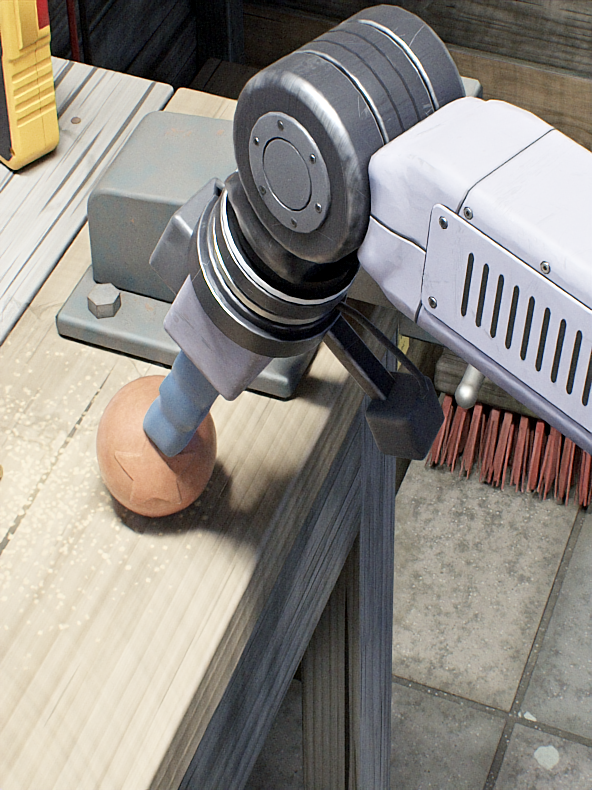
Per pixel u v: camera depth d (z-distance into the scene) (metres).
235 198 0.769
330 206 0.718
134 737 0.860
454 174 0.682
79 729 0.863
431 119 0.718
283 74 0.713
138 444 0.914
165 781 0.865
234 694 1.040
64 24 2.026
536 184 0.681
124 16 2.154
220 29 2.346
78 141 1.174
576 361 0.668
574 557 2.147
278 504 0.960
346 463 1.170
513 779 1.938
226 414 1.005
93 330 1.034
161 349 1.023
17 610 0.912
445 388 2.173
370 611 1.304
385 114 0.715
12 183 1.145
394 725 1.985
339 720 1.346
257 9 2.366
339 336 0.815
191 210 0.820
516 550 2.154
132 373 1.027
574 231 0.665
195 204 0.822
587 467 2.154
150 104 1.201
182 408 0.880
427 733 1.978
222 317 0.795
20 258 1.096
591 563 2.141
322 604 1.180
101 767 0.848
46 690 0.878
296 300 0.780
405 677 2.030
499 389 2.149
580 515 2.195
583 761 1.954
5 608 0.913
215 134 1.043
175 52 2.310
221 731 1.031
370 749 1.386
